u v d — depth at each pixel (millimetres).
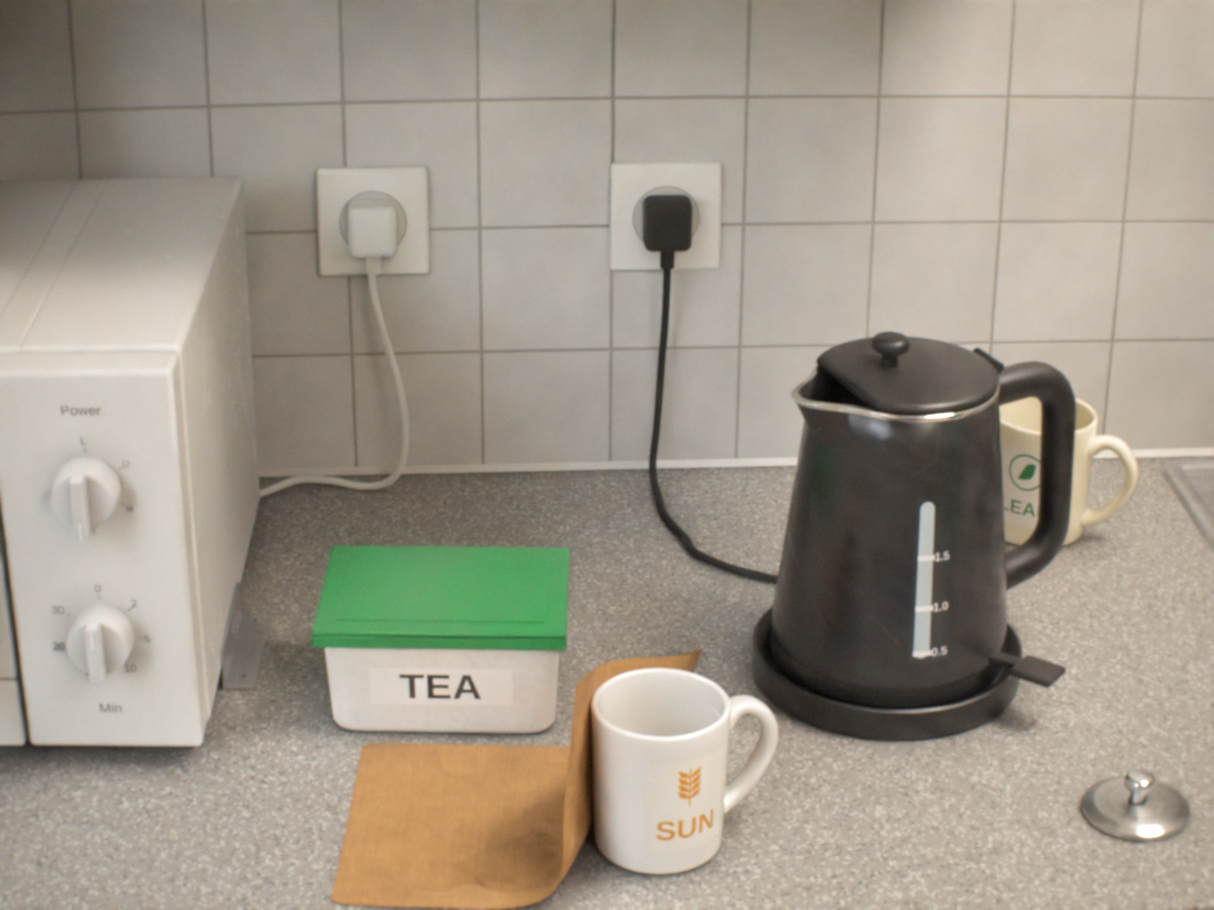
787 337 1792
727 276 1768
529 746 1452
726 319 1783
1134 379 1825
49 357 1333
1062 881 1318
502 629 1430
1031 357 1812
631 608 1621
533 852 1346
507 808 1388
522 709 1456
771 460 1834
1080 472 1682
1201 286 1795
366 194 1714
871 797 1402
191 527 1394
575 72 1694
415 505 1768
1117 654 1560
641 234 1740
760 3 1681
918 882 1319
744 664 1550
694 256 1750
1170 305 1800
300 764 1433
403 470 1817
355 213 1695
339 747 1452
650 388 1803
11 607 1390
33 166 1698
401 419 1761
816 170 1737
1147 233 1774
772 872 1330
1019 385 1478
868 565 1434
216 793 1401
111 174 1704
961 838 1360
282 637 1580
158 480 1345
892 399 1404
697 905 1300
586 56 1690
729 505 1770
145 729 1415
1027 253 1775
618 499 1779
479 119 1705
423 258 1738
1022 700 1506
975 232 1765
